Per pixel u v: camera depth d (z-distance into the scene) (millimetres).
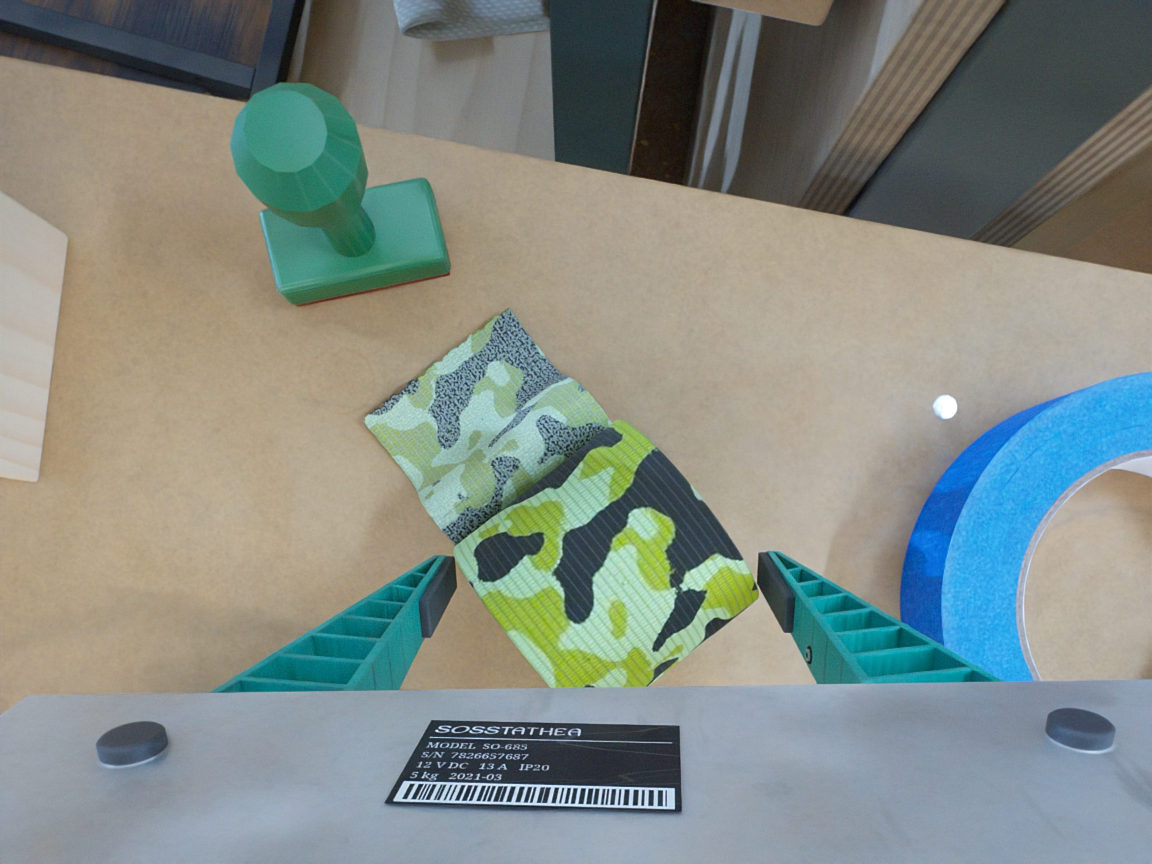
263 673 133
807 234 227
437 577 181
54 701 91
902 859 64
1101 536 234
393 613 162
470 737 82
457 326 222
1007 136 222
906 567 228
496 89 778
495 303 222
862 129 234
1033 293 231
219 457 220
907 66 205
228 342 219
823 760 78
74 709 89
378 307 221
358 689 126
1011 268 230
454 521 201
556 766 77
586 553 171
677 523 171
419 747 80
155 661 220
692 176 791
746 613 229
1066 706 87
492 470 201
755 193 377
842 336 228
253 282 219
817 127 267
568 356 224
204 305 218
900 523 231
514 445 202
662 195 224
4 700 219
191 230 217
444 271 215
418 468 221
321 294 212
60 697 92
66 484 218
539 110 781
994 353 231
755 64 450
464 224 221
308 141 158
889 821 68
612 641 174
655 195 224
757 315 227
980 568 206
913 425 230
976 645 206
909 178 250
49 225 207
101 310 217
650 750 79
